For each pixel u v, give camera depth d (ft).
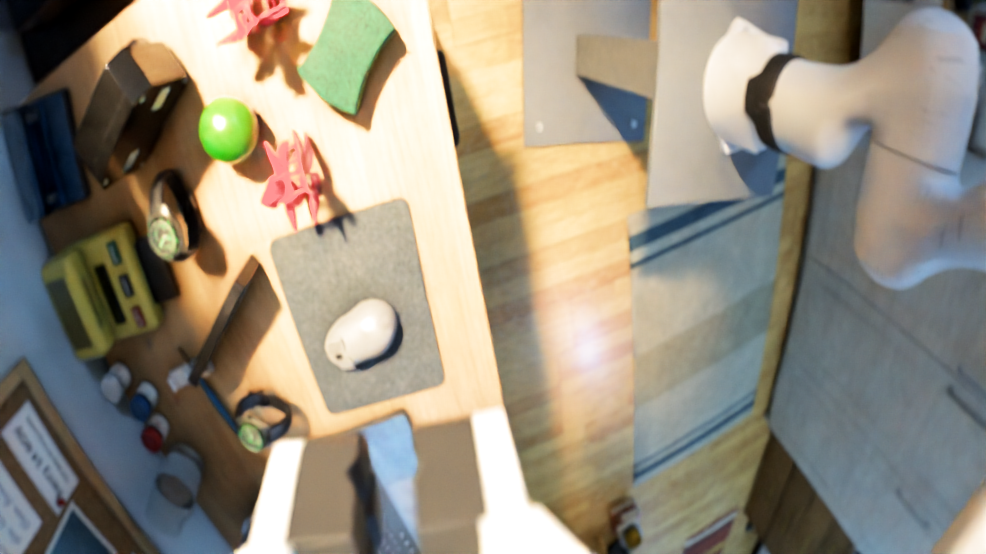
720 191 2.098
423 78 1.256
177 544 1.590
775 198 4.812
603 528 6.953
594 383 5.336
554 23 3.444
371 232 1.410
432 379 1.712
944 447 2.856
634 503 6.664
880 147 0.952
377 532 0.189
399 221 1.417
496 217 4.127
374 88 1.234
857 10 3.919
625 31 3.582
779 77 1.390
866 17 3.501
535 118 3.766
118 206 1.137
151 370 1.417
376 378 1.653
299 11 1.085
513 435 5.394
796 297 5.682
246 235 1.315
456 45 3.404
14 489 0.758
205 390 1.453
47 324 1.079
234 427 1.581
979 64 2.488
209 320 1.400
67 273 0.989
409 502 1.952
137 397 1.334
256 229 1.316
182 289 1.325
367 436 1.727
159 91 0.903
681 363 5.585
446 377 1.735
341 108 1.153
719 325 5.479
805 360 5.475
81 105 0.962
